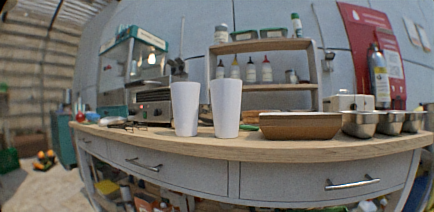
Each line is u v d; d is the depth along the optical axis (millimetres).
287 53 898
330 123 267
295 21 708
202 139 360
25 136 958
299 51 868
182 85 371
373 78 571
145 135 398
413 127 152
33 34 944
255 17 958
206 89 854
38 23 974
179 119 382
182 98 375
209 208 840
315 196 267
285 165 294
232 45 807
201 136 400
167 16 1236
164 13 1252
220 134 365
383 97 513
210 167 355
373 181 179
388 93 490
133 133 423
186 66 1117
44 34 1258
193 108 390
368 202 468
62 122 1219
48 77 1641
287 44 743
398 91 536
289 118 301
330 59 747
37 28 1002
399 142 156
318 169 268
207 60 848
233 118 360
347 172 240
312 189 270
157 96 624
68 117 1319
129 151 465
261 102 972
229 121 358
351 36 695
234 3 1006
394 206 156
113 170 1256
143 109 608
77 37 2208
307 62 854
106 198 747
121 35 790
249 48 847
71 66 2225
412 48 411
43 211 361
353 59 714
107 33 1680
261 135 393
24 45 795
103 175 1062
